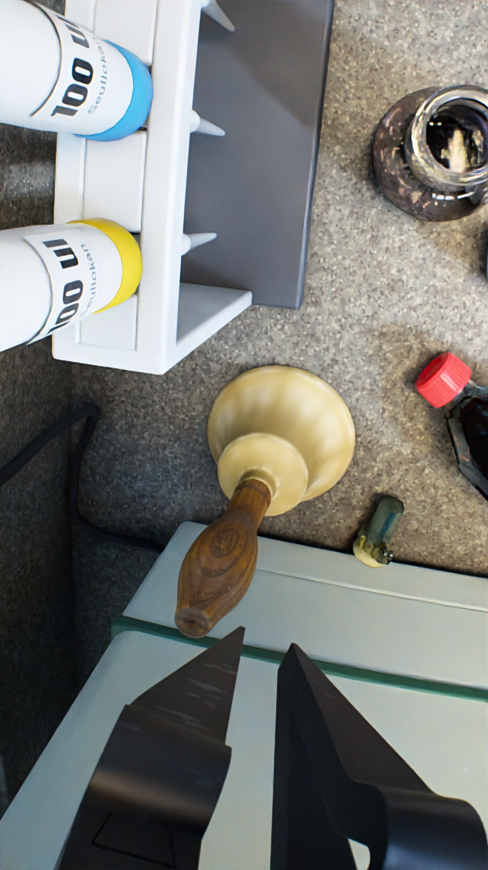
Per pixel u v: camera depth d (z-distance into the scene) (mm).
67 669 394
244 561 214
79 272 141
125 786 82
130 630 260
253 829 178
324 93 288
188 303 267
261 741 212
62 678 387
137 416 353
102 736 204
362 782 104
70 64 120
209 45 285
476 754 216
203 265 314
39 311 127
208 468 354
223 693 121
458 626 291
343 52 287
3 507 294
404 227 304
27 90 112
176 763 86
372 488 342
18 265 121
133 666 239
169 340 194
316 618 285
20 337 126
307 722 131
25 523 318
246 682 240
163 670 240
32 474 319
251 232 306
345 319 320
